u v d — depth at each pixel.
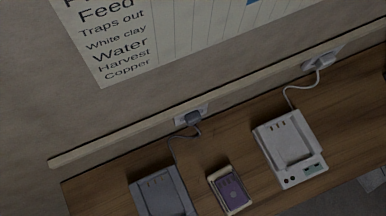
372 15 0.824
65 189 0.942
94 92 0.564
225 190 0.887
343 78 1.042
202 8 0.457
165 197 0.908
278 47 0.745
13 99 0.484
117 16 0.396
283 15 0.586
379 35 1.009
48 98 0.520
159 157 0.968
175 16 0.446
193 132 0.990
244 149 0.977
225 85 0.795
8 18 0.349
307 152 0.946
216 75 0.736
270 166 0.945
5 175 0.735
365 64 1.055
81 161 0.874
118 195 0.938
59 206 1.241
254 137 0.973
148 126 0.770
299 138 0.957
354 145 0.984
